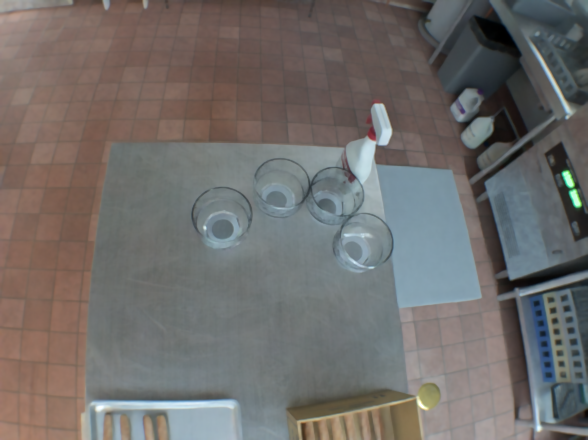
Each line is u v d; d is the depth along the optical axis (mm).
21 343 1332
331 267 827
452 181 2137
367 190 929
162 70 2077
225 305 748
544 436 1591
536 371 1538
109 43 2101
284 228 843
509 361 1743
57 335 1388
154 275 742
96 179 1718
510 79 2491
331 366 737
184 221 804
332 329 770
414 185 2068
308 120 2115
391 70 2461
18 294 1412
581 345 1316
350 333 773
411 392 1591
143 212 792
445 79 2450
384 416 706
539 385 1510
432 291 1819
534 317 1644
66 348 1376
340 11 2658
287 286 790
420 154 2181
